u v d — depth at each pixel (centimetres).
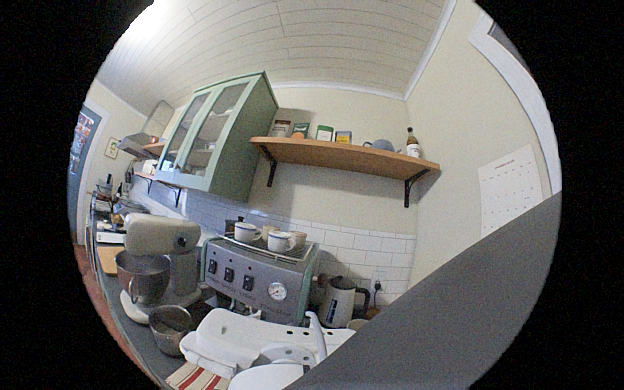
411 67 55.5
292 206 71.5
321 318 42.1
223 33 43.6
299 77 85.8
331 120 81.6
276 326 11.9
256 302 21.9
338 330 12.9
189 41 39.7
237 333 8.5
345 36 49.4
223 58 63.7
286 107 87.8
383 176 70.0
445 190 44.8
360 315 42.4
